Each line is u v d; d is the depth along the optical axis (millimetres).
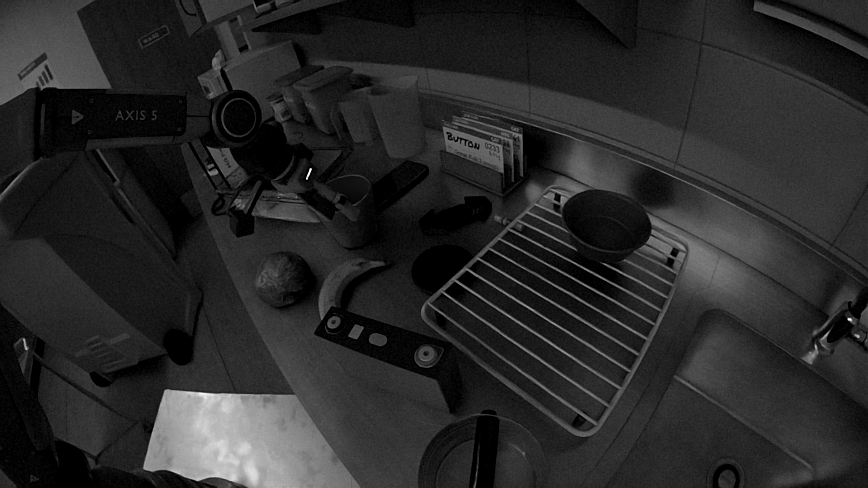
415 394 358
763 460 327
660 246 467
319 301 486
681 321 374
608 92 472
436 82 774
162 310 1500
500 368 395
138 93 203
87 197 1080
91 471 240
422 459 263
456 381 354
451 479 310
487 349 416
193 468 513
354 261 534
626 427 307
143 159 2216
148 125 217
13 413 130
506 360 369
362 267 531
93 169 1126
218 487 447
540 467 260
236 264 630
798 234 310
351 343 333
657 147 460
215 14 831
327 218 476
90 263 1051
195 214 2640
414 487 313
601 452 297
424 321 463
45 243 808
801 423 284
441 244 561
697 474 365
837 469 208
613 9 301
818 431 255
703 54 314
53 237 852
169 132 235
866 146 171
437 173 710
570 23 442
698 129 385
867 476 135
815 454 261
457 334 440
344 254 588
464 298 478
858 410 186
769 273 368
